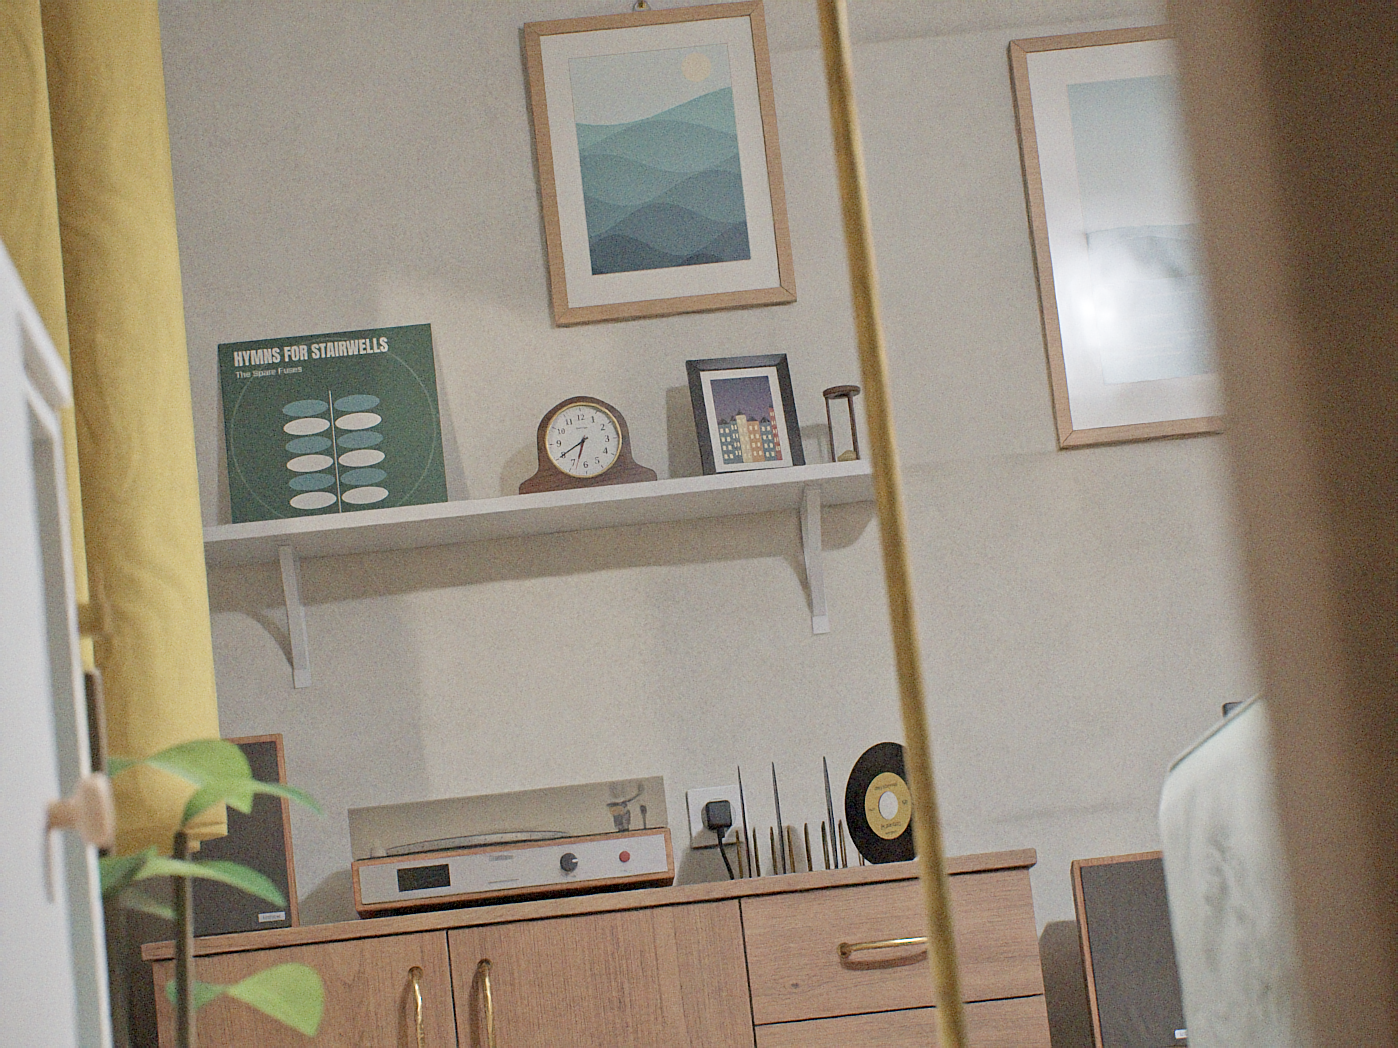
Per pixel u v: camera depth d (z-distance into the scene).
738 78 6.028
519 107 6.031
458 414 5.947
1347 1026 0.530
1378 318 0.528
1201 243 0.577
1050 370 5.963
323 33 6.044
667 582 5.911
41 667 1.771
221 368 5.941
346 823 5.838
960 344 5.985
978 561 5.928
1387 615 0.521
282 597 5.893
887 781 5.542
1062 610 5.918
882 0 6.074
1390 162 0.532
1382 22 0.535
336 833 5.835
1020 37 6.070
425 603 5.897
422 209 6.000
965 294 5.998
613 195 5.994
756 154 6.010
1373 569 0.522
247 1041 5.360
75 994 2.048
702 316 5.982
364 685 5.873
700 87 6.024
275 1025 5.364
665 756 5.866
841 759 5.872
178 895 2.380
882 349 2.356
